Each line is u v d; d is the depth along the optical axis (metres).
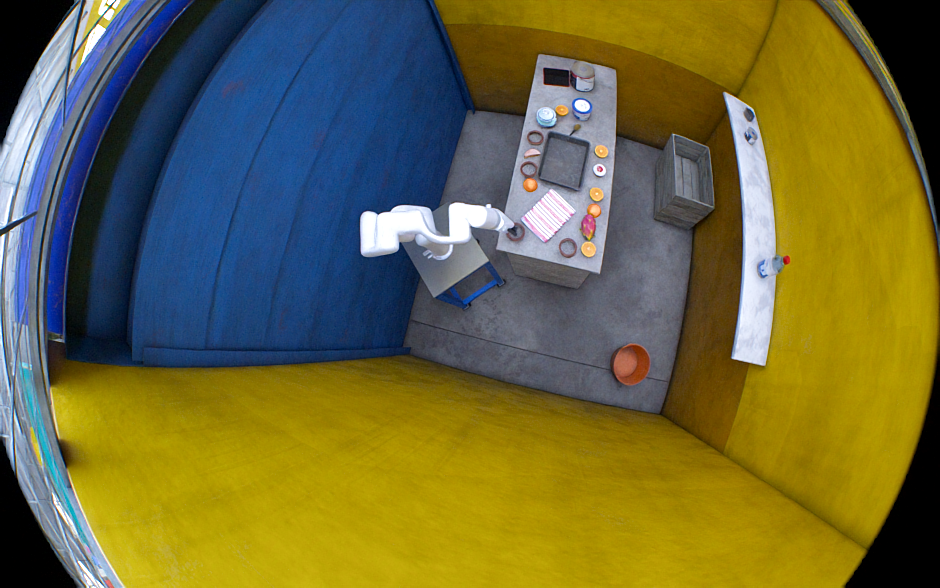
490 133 2.730
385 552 0.384
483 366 2.523
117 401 0.336
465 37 1.827
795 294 0.812
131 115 0.411
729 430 1.132
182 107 0.621
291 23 0.734
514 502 0.651
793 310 0.815
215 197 0.767
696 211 1.928
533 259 1.867
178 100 0.588
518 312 2.517
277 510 0.385
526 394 2.112
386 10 1.181
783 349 0.850
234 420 0.614
